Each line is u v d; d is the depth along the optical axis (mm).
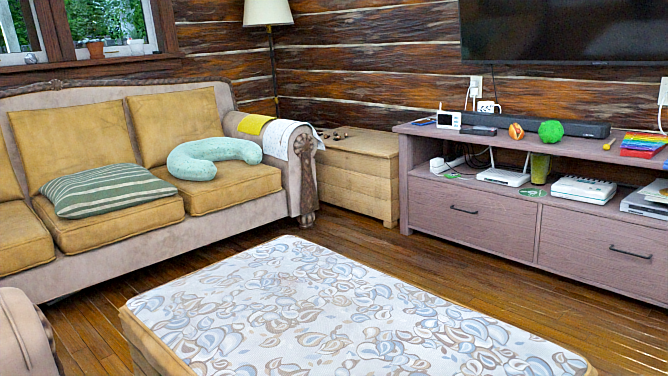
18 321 939
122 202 2049
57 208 1897
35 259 1842
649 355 1586
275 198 2578
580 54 2022
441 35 2639
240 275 1394
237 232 2462
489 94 2523
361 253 2425
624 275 1820
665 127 1991
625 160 1682
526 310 1869
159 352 1131
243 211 2458
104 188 2025
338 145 2787
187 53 3260
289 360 1018
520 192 2070
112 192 2039
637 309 1832
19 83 2599
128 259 2108
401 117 3005
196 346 1094
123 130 2531
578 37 1999
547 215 1980
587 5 1925
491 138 2061
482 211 2206
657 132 2023
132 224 2062
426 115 2857
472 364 974
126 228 2049
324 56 3362
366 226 2749
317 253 1511
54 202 2021
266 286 1318
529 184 2165
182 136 2712
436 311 1167
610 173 2147
